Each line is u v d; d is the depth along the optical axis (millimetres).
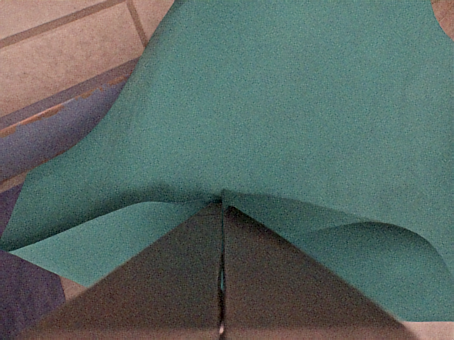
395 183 161
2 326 204
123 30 236
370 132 153
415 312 110
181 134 118
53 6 193
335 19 114
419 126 157
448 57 152
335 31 117
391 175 161
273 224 68
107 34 231
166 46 129
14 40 198
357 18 119
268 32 111
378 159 159
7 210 243
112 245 117
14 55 205
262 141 120
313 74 120
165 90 120
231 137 115
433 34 148
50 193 207
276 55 113
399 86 152
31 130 225
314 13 110
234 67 113
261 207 82
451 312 106
